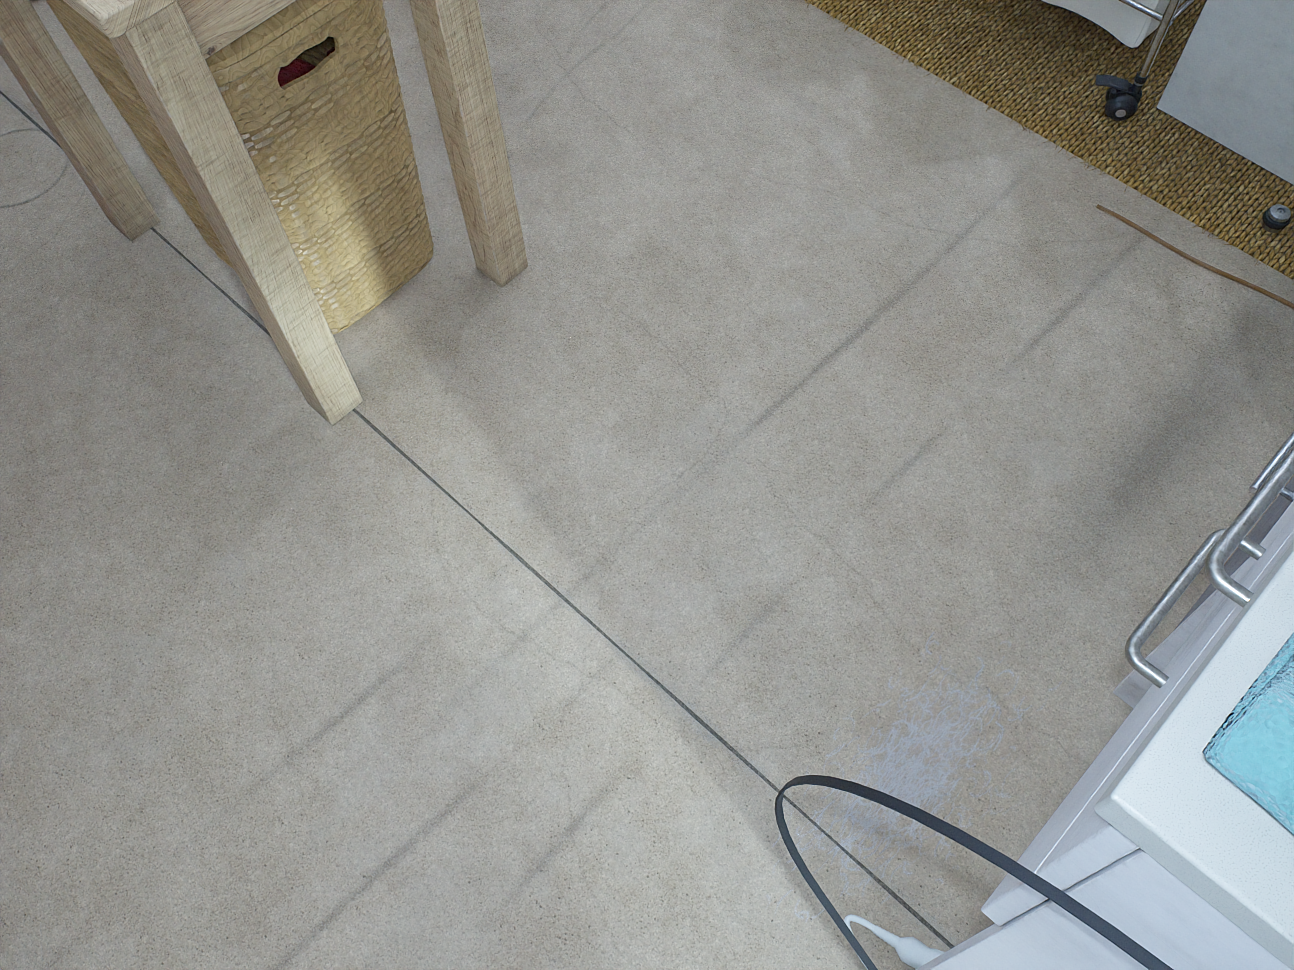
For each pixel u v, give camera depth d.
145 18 1.038
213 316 1.775
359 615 1.524
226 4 1.138
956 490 1.582
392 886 1.355
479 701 1.461
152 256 1.838
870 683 1.454
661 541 1.561
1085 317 1.714
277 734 1.450
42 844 1.394
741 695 1.452
